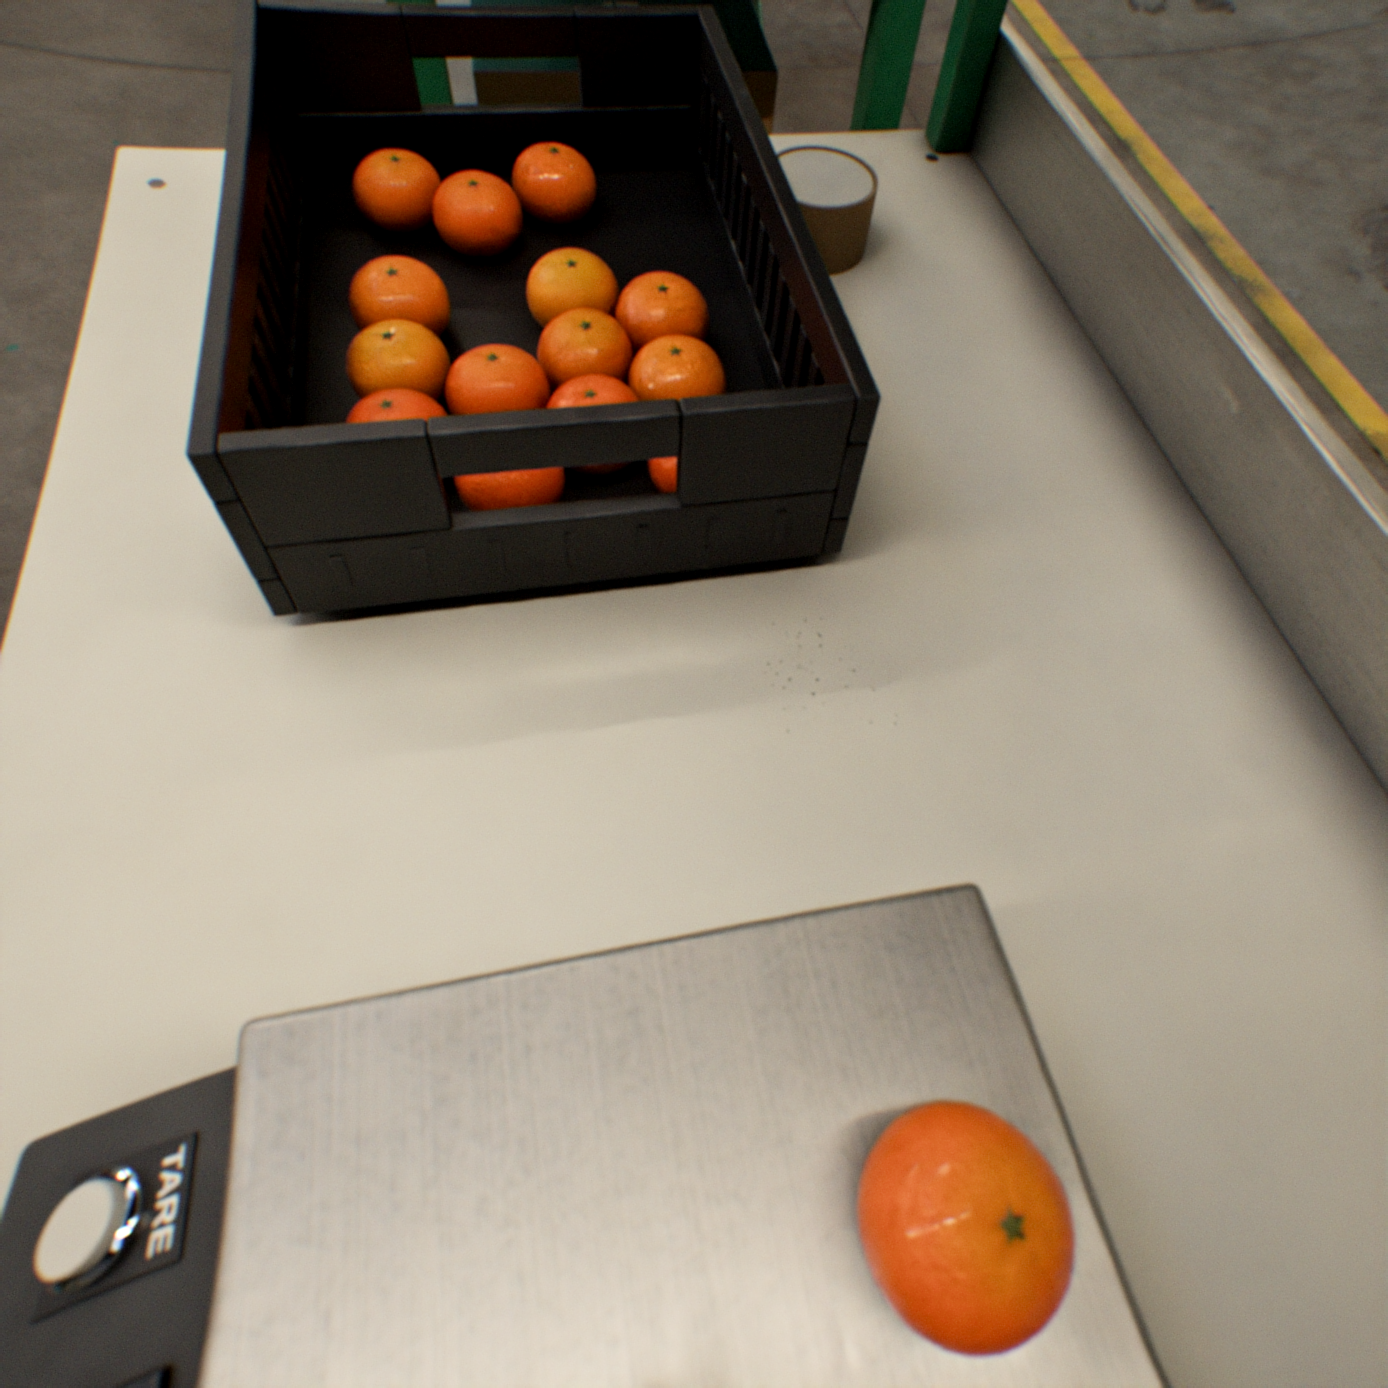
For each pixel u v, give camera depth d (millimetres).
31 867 403
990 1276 226
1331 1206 367
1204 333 550
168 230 655
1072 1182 281
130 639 469
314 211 653
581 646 486
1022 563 541
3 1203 339
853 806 446
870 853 433
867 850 434
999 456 591
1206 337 549
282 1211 263
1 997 374
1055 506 569
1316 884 442
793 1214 271
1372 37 2984
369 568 452
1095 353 656
